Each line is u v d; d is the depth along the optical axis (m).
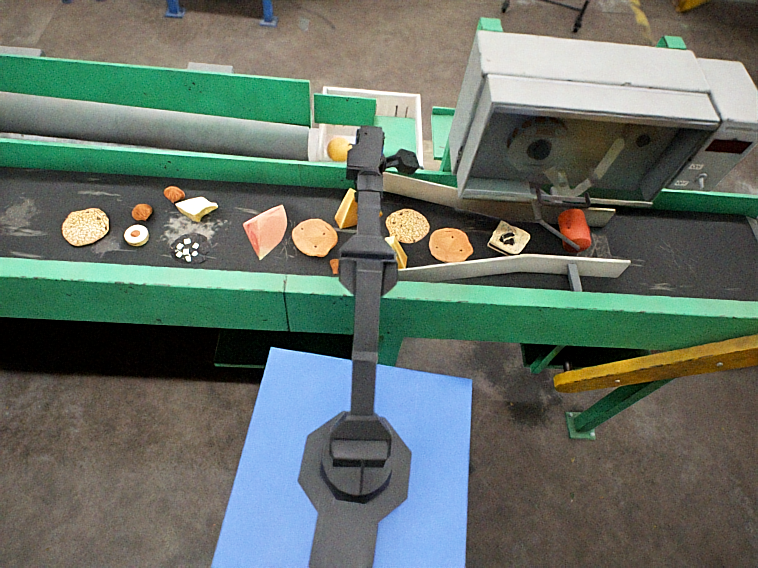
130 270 1.030
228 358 1.586
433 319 1.134
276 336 1.640
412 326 1.165
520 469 1.817
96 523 1.607
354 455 0.822
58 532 1.584
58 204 1.178
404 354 2.005
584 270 1.171
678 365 1.250
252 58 2.849
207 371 1.895
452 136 1.093
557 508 1.760
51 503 1.624
